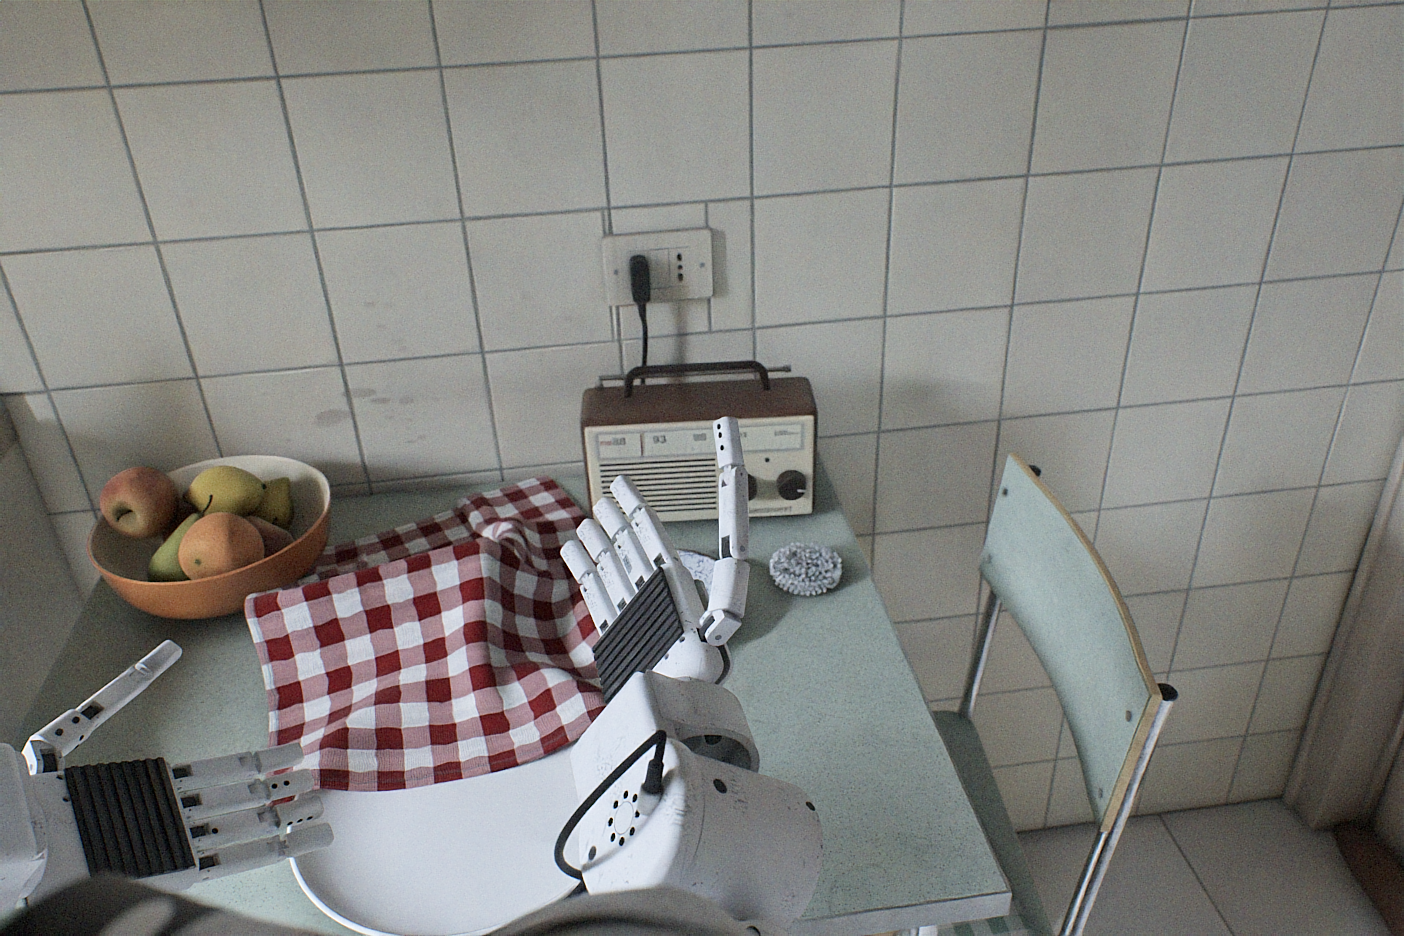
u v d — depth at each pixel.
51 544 1.279
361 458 1.305
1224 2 1.172
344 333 1.224
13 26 1.032
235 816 0.699
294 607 1.010
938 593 1.528
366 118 1.114
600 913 0.259
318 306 1.205
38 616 1.234
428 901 0.829
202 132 1.100
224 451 1.276
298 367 1.238
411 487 1.333
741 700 1.010
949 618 1.555
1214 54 1.199
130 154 1.102
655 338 1.278
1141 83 1.204
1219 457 1.476
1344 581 1.620
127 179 1.113
